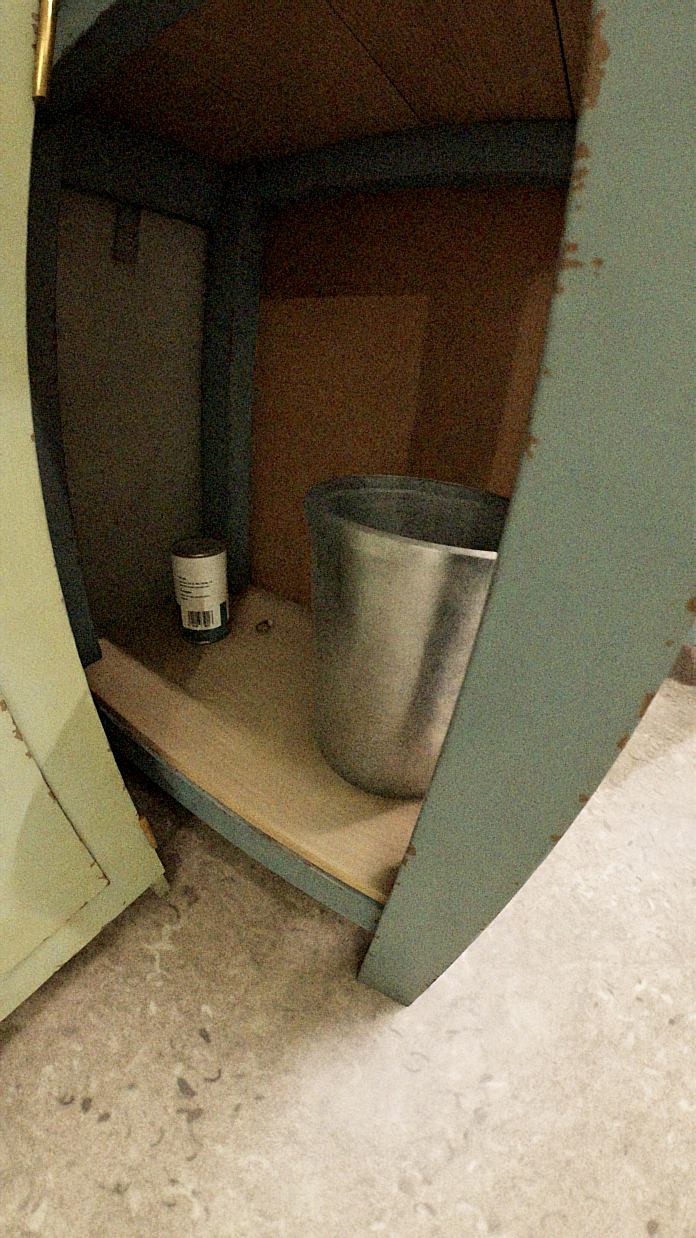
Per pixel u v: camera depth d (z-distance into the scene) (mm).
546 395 100
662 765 688
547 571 120
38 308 266
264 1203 167
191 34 152
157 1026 285
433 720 307
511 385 393
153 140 282
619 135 60
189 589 495
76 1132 180
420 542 230
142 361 449
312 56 186
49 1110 187
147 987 316
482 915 206
